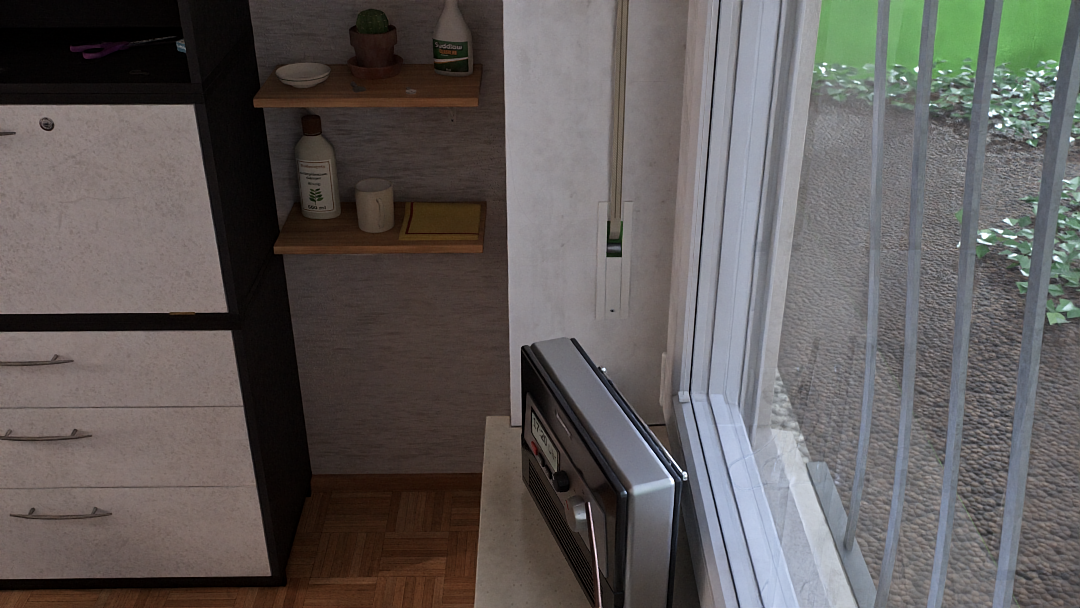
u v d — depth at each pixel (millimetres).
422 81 2206
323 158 2314
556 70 1391
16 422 2270
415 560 2620
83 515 2357
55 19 2243
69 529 2412
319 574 2579
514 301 1556
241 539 2432
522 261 1525
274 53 2304
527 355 1402
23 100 1932
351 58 2260
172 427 2281
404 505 2801
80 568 2468
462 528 2722
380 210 2262
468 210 2391
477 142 2406
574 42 1374
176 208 2037
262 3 2252
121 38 2178
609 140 1439
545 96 1408
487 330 2643
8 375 2213
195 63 1904
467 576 2572
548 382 1343
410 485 2852
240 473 2342
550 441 1349
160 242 2071
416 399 2739
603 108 1417
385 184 2340
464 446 2813
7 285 2112
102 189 2017
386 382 2713
